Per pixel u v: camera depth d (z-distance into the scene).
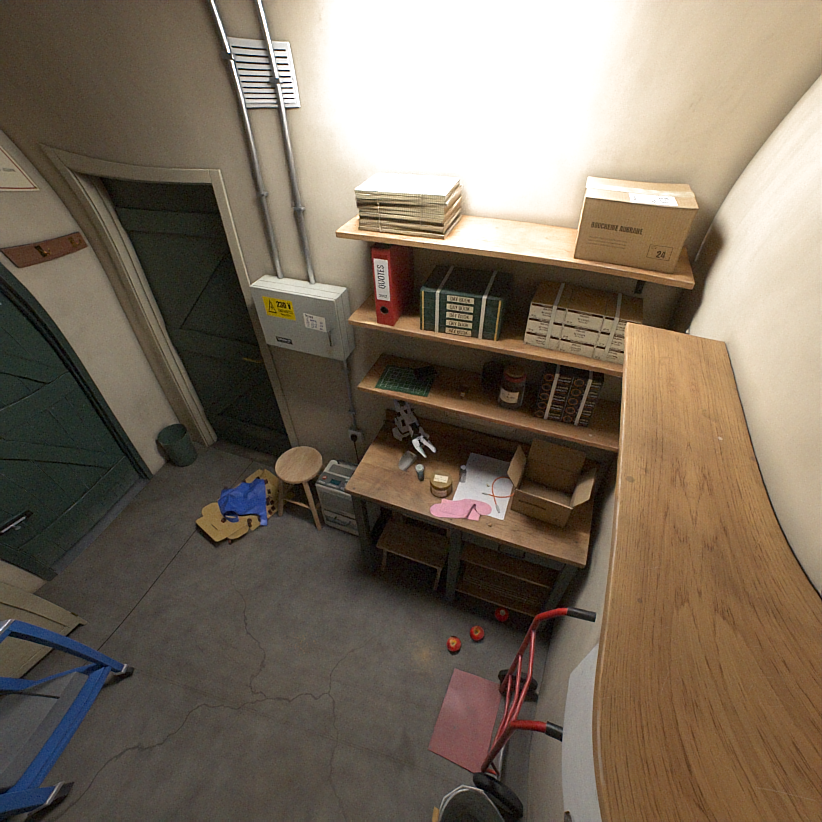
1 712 1.953
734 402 0.775
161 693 2.169
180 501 3.080
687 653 0.476
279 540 2.829
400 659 2.274
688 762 0.419
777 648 0.486
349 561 2.703
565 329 1.417
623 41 1.091
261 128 1.570
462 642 2.326
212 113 1.601
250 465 3.308
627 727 0.430
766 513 0.603
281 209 1.781
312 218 1.756
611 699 0.445
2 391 2.264
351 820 1.819
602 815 0.404
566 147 1.256
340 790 1.872
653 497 0.634
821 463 0.563
